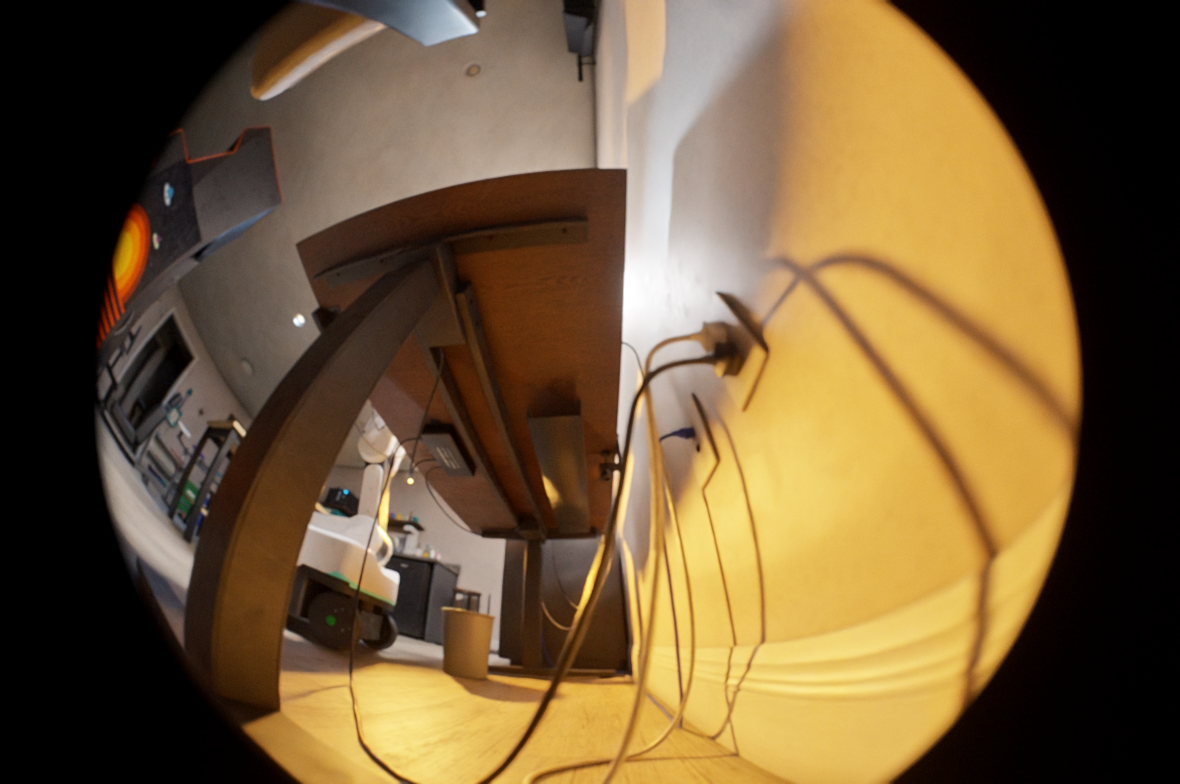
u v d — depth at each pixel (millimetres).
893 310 89
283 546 127
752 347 229
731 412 286
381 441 1108
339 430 223
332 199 1444
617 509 195
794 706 92
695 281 355
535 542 1266
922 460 74
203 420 1897
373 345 284
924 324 71
